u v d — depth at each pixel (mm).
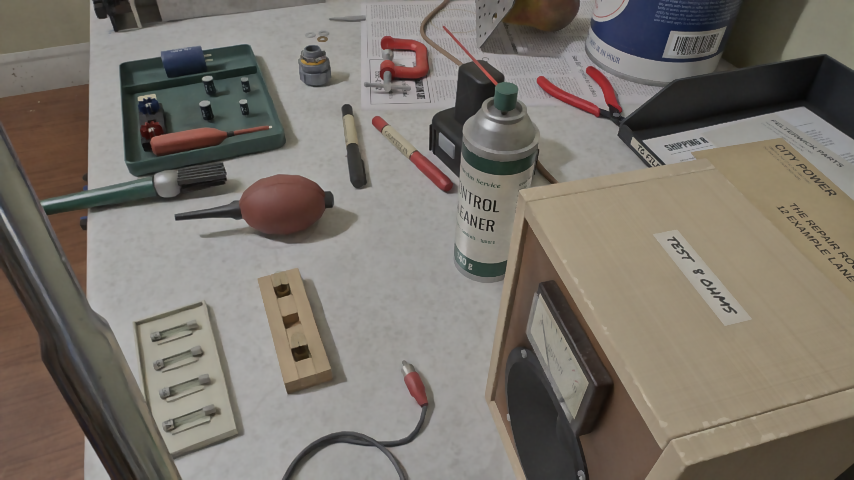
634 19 665
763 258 242
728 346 210
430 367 417
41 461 1112
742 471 200
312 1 842
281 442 374
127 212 524
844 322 219
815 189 549
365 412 391
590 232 251
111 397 57
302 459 367
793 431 187
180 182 525
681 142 606
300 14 821
